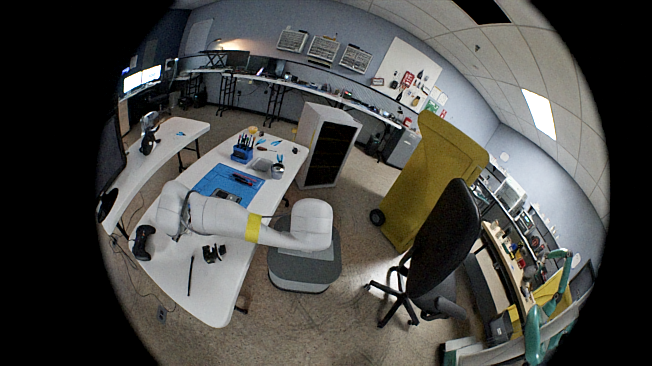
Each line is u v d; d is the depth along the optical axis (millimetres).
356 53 2103
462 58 1648
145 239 178
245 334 516
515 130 2417
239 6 908
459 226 448
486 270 1926
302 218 282
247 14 1151
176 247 282
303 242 273
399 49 2082
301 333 687
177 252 275
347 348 698
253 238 229
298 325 723
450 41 1378
